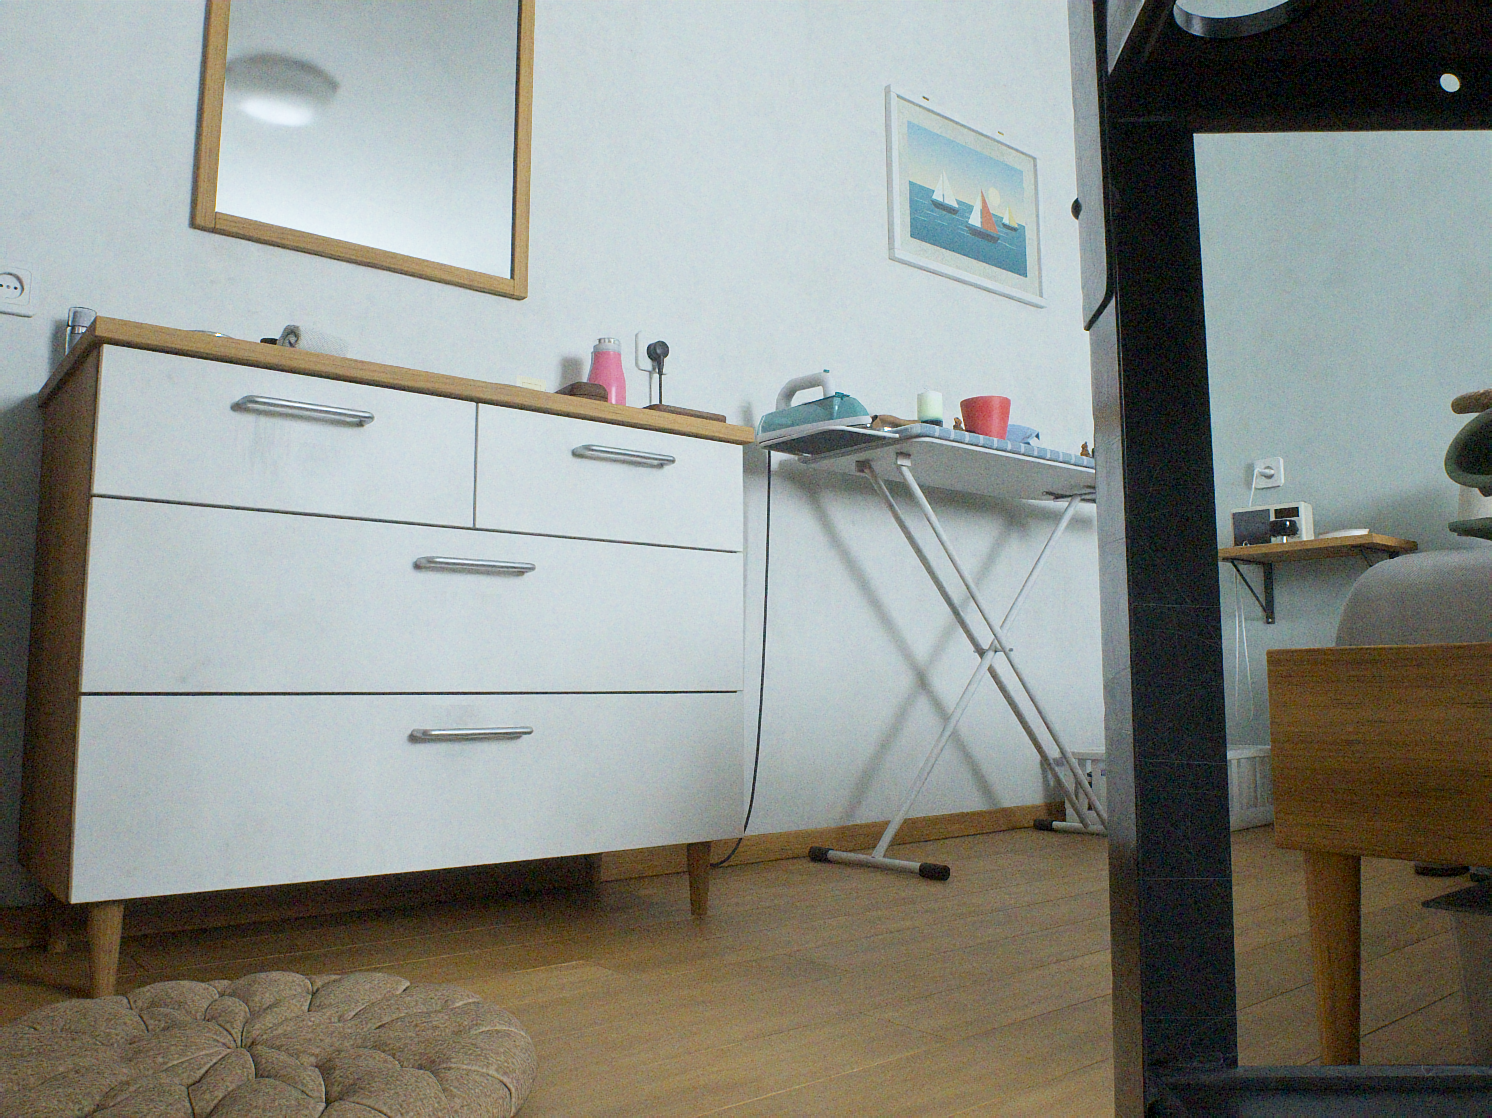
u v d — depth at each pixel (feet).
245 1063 2.940
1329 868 3.553
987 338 10.220
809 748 8.456
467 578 5.347
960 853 8.404
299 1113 2.573
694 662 6.114
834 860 7.965
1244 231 10.955
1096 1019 4.166
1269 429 10.636
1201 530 1.736
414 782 5.093
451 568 5.302
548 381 7.371
